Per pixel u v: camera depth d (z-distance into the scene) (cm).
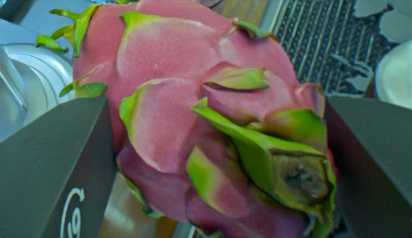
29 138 9.8
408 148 7.2
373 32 25.7
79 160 8.6
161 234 22.7
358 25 26.0
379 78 12.3
